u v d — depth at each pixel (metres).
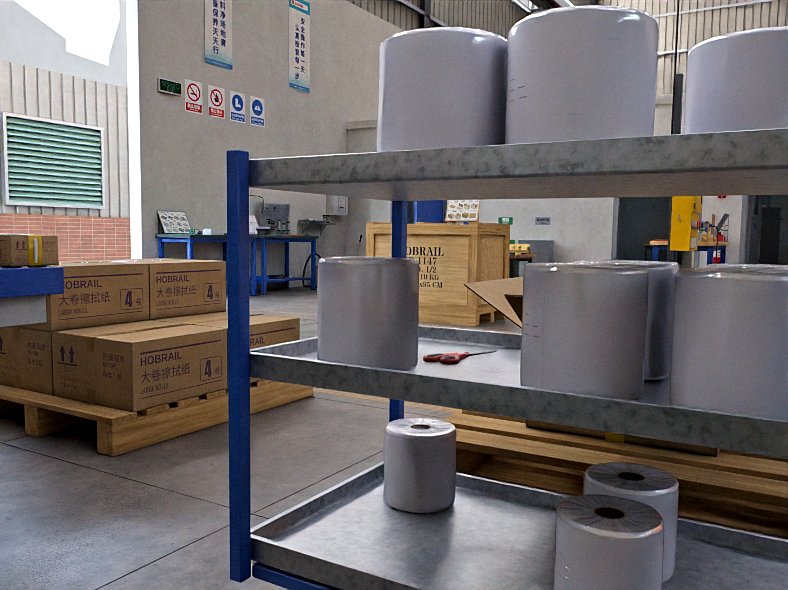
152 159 8.478
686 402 1.002
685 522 1.465
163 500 2.158
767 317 0.925
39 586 1.626
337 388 1.227
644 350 1.109
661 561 1.092
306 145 10.999
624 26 1.017
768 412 0.935
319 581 1.279
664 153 0.925
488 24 17.025
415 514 1.568
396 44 1.162
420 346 1.653
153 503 2.133
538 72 1.052
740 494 1.504
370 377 1.190
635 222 13.059
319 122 11.250
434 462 1.558
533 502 1.635
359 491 1.704
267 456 2.598
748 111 1.125
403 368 1.312
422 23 14.138
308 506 1.540
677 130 6.352
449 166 1.086
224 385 3.048
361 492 1.698
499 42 1.163
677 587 1.254
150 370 2.701
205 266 3.579
